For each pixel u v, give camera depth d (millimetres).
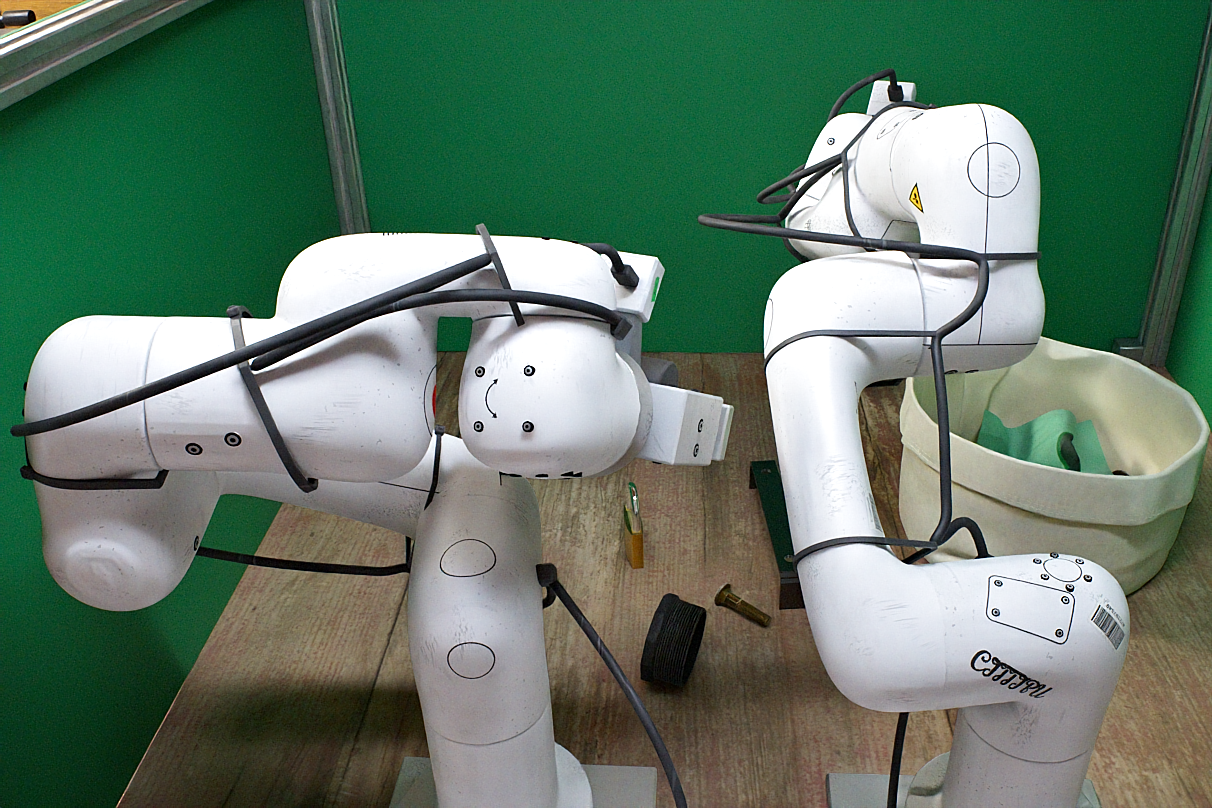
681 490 1180
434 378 566
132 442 528
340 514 725
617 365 583
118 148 839
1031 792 628
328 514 1167
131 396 463
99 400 519
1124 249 1323
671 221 1356
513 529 658
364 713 920
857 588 580
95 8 765
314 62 1261
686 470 1213
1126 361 1094
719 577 1054
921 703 581
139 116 870
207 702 936
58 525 558
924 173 657
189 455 536
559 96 1288
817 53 1237
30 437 534
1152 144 1255
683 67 1258
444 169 1346
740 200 1334
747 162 1309
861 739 874
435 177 1352
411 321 544
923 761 852
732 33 1234
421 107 1308
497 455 542
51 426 498
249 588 1066
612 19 1238
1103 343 1389
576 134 1310
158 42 898
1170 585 1014
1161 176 1273
